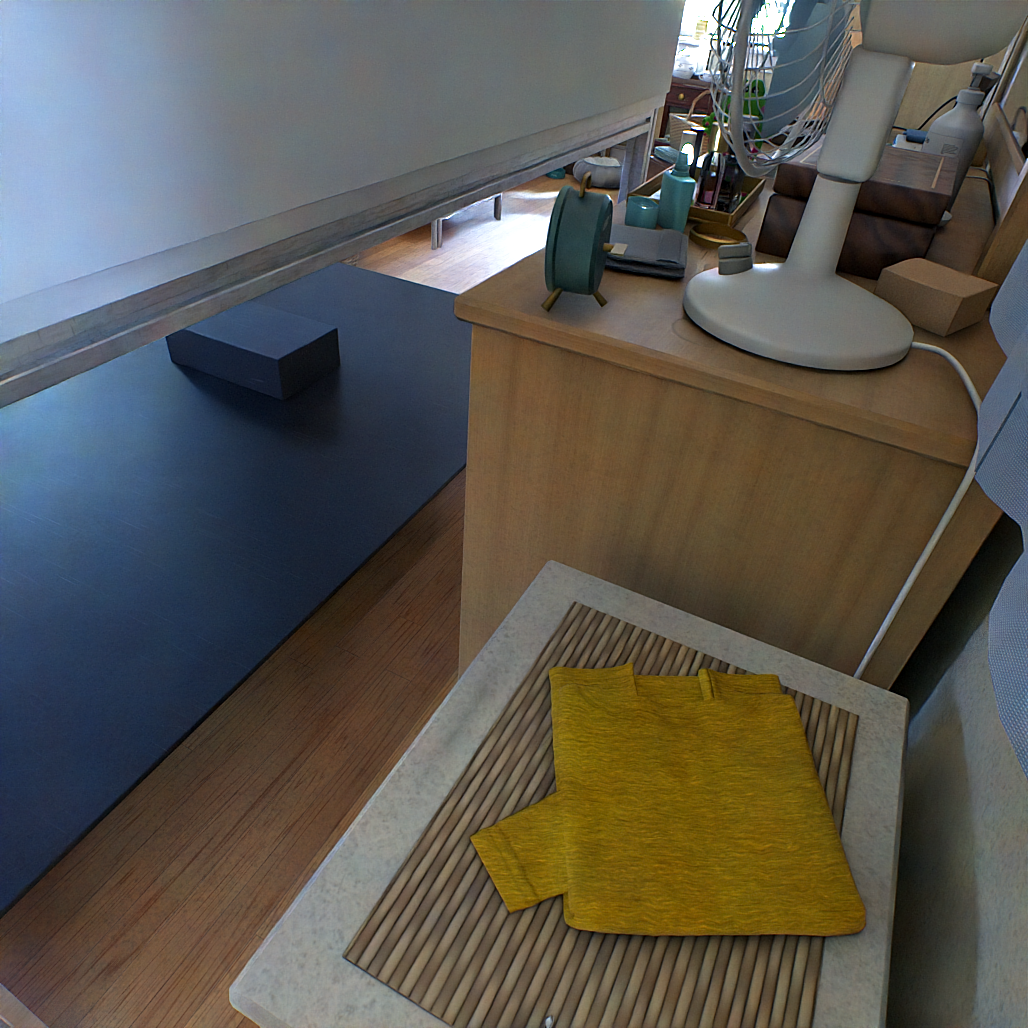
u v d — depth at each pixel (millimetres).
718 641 612
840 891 429
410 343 1877
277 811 1091
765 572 677
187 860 1021
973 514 558
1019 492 216
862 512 600
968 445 521
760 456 615
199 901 979
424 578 1524
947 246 937
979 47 484
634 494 697
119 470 1345
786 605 687
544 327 626
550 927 417
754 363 592
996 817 455
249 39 582
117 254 542
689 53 3983
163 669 997
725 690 562
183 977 906
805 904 423
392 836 454
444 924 413
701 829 462
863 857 469
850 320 601
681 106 4052
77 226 506
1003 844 433
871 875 459
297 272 752
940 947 463
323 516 1291
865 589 638
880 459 569
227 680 992
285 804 1101
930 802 575
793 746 516
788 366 593
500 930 413
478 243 3297
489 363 690
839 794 503
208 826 1063
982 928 420
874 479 580
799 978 406
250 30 580
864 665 649
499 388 701
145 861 1014
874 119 542
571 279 611
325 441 1481
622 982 397
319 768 1155
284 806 1099
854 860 467
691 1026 383
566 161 1285
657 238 786
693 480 658
